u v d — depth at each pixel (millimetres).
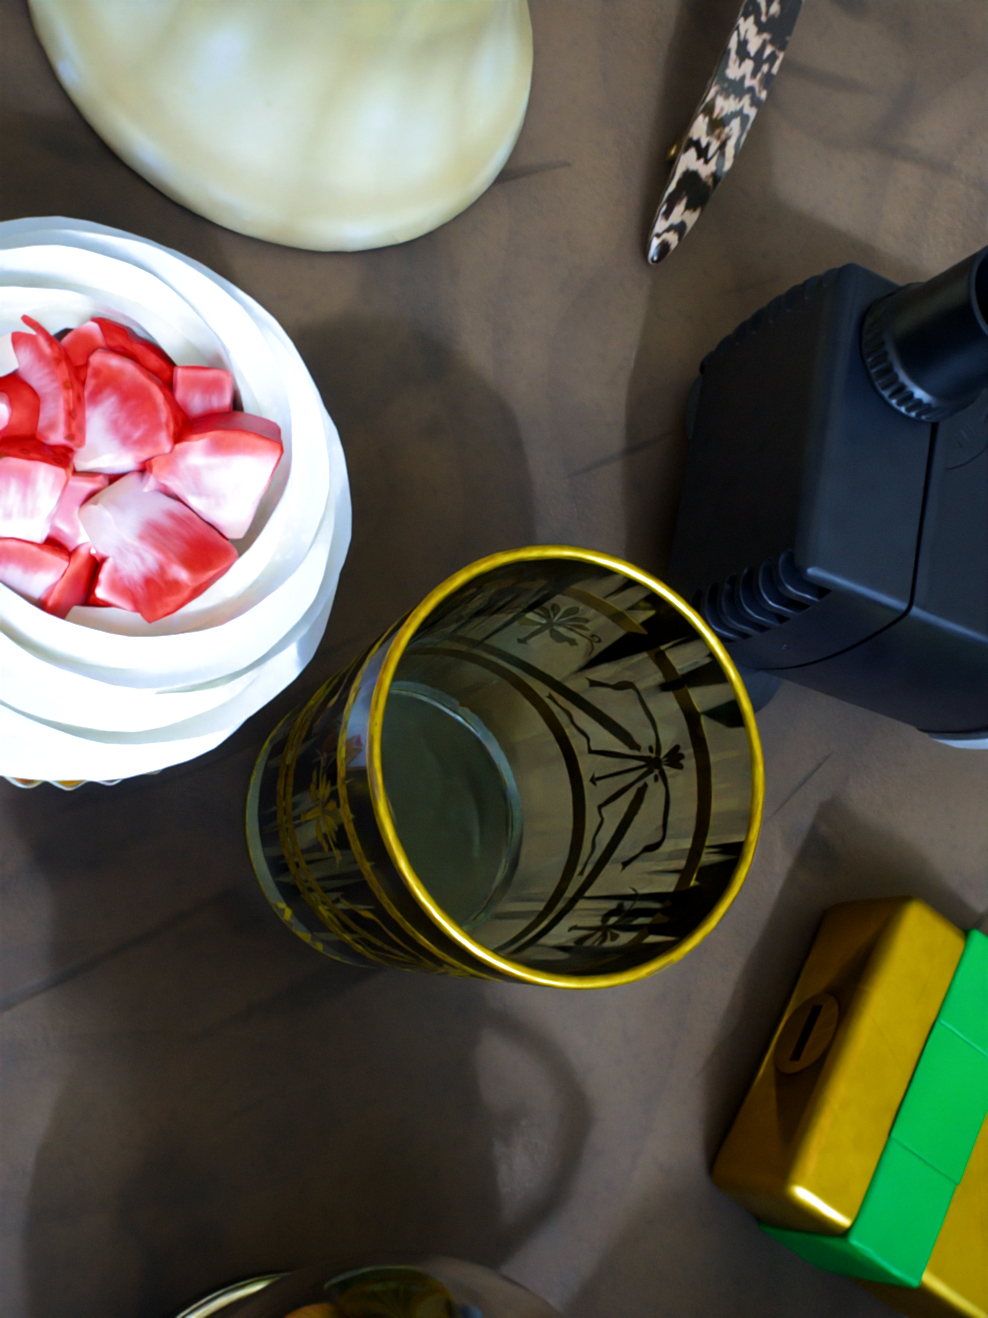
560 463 267
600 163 283
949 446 240
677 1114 251
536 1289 235
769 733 273
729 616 240
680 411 279
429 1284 179
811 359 239
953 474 239
